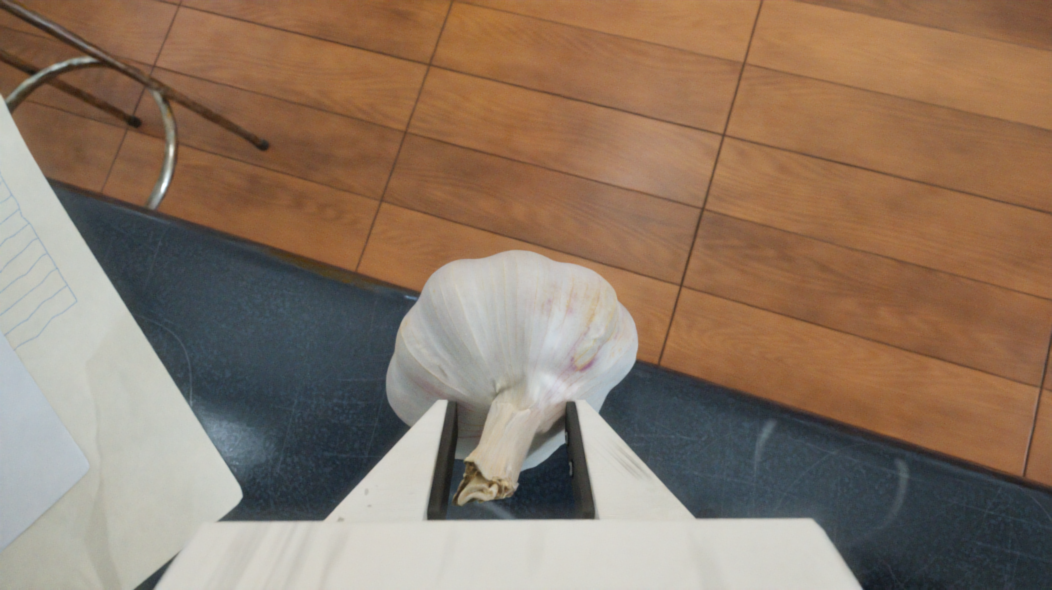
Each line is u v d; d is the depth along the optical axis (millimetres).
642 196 1045
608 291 128
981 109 1000
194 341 228
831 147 1020
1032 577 182
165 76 1205
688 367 987
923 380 940
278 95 1167
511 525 54
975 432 919
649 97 1074
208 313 229
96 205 245
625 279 1024
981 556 185
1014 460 906
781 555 51
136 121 1180
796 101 1040
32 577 220
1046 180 969
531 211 1065
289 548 51
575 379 121
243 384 223
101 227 241
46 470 225
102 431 226
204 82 1192
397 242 1085
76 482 223
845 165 1012
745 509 195
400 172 1108
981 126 995
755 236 1010
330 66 1164
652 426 203
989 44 1017
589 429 109
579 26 1114
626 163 1058
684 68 1076
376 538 53
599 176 1060
